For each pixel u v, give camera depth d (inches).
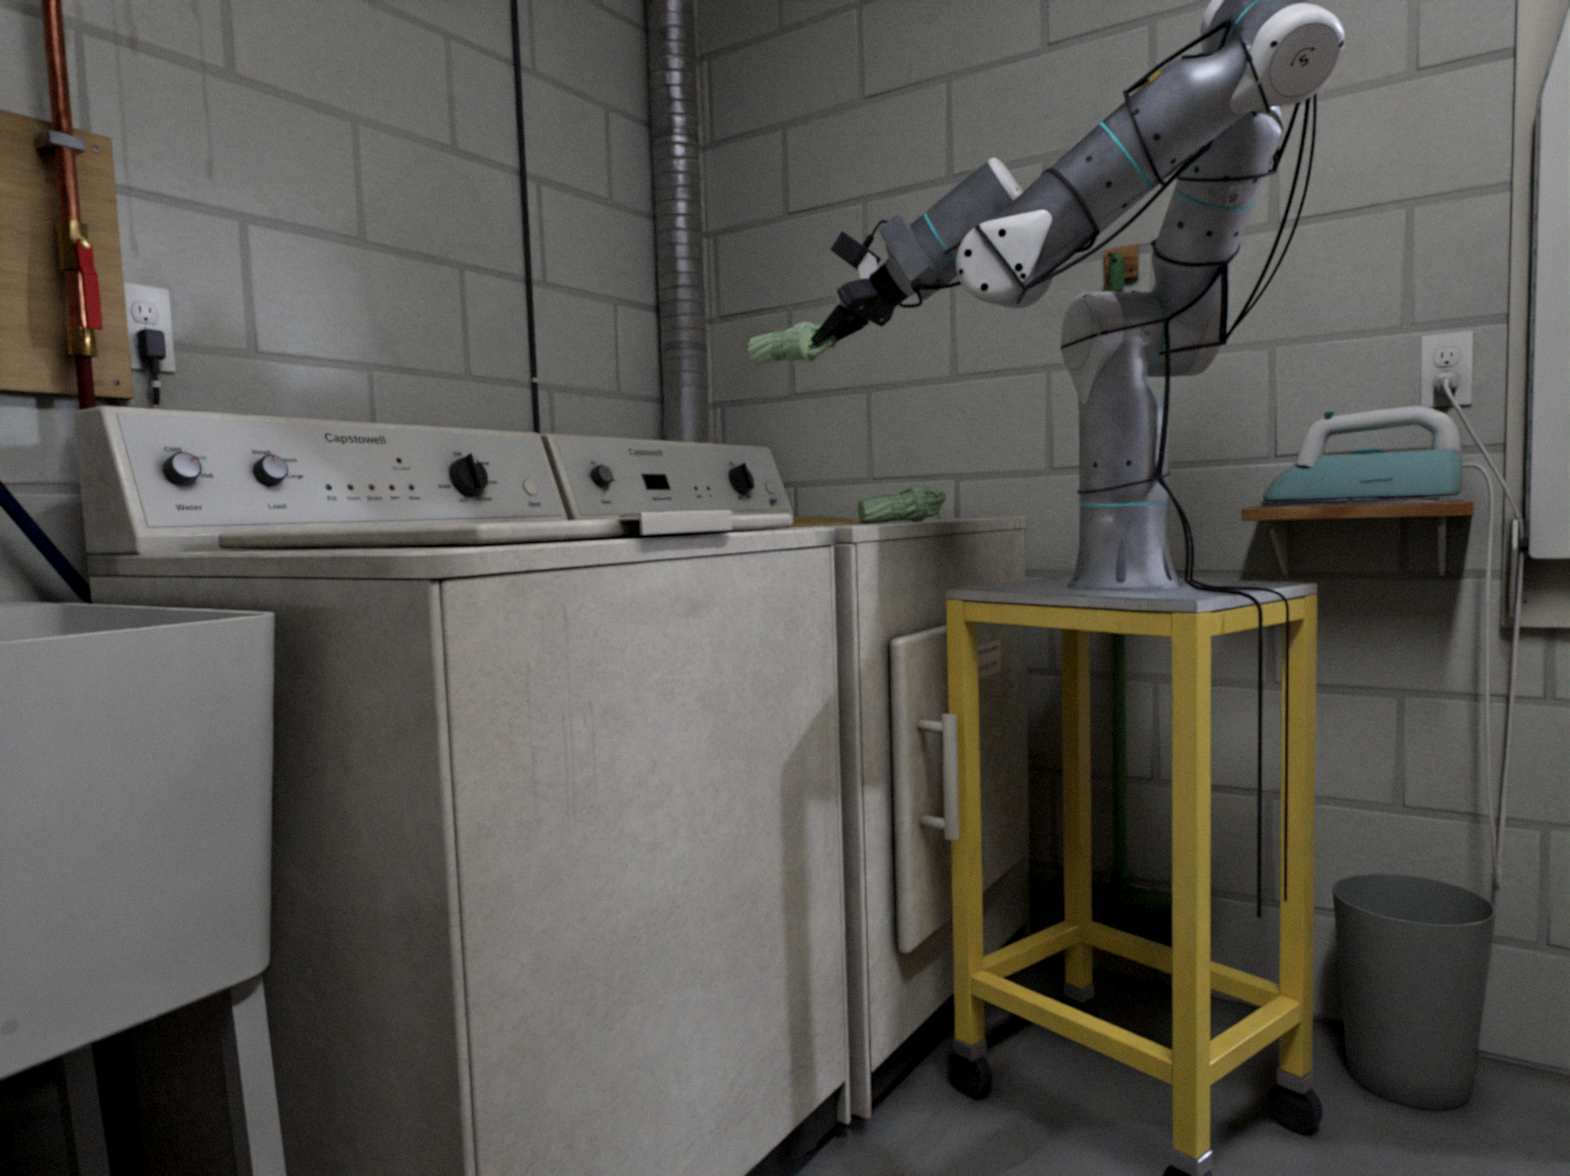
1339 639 69.33
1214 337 57.01
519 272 76.95
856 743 58.29
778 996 53.28
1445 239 64.12
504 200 75.66
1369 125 65.81
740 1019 50.50
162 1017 49.01
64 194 50.03
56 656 31.38
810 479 91.63
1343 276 67.37
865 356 87.41
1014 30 77.93
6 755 30.49
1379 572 67.75
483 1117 37.27
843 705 58.53
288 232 61.98
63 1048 32.38
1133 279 74.73
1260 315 70.30
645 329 88.76
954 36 80.57
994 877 72.42
